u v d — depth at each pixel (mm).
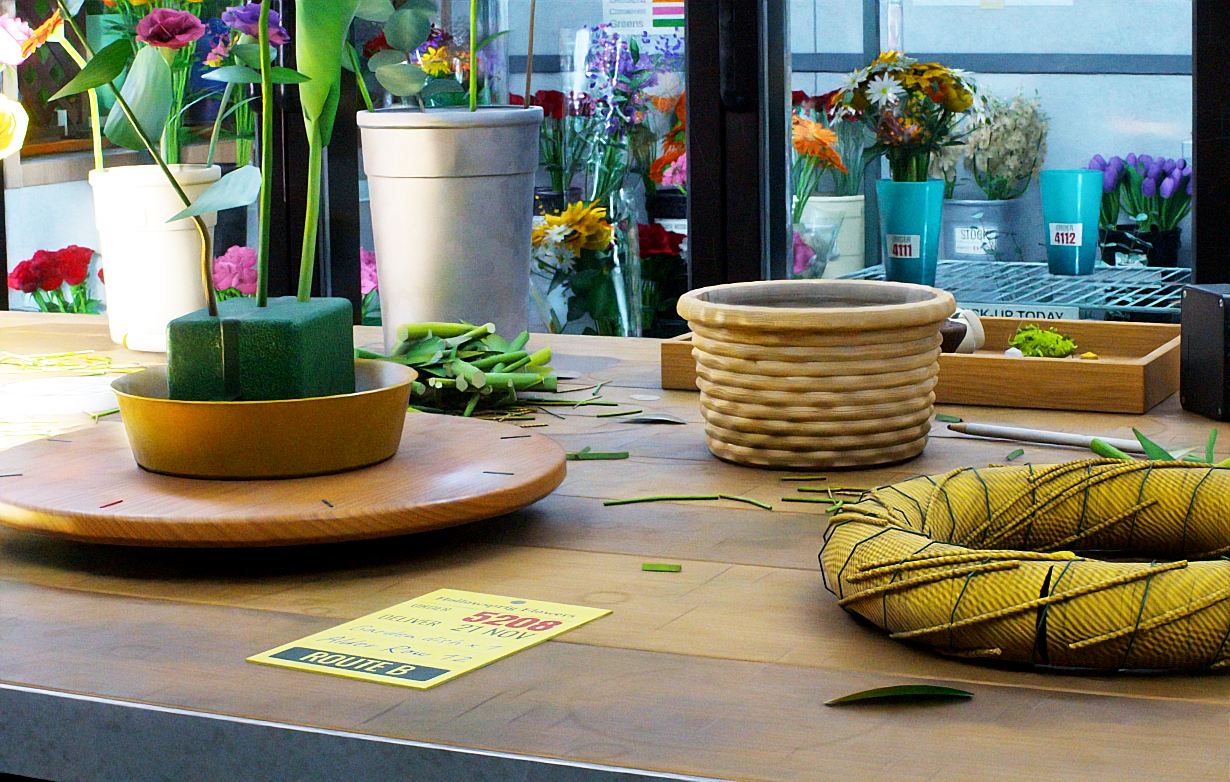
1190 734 918
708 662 1041
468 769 924
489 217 1925
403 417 1334
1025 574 1007
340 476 1283
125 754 993
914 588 1034
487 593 1172
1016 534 1208
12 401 1795
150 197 2061
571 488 1430
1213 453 1503
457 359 1706
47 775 1013
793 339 1446
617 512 1359
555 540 1289
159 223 2066
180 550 1254
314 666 1038
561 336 2106
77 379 1902
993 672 1015
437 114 1895
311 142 1374
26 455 1359
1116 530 1212
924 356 1479
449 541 1290
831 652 1053
